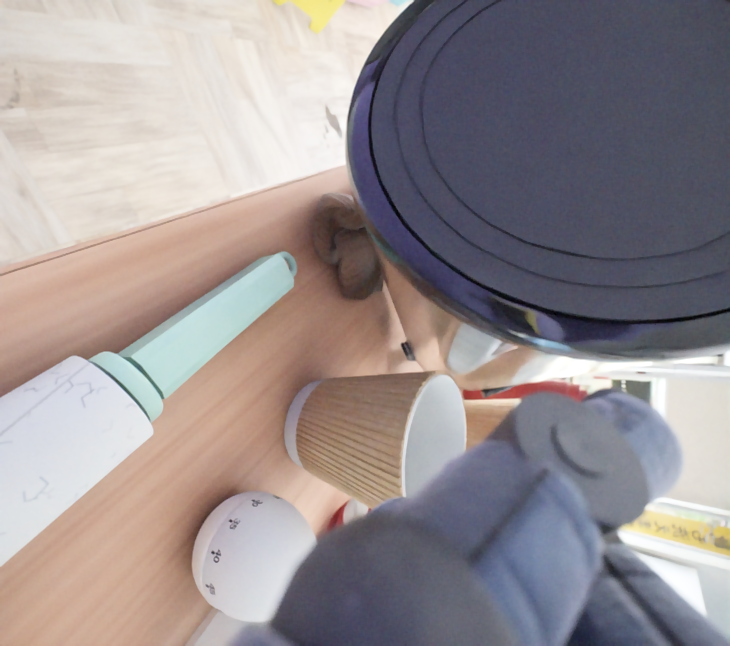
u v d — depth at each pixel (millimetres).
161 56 952
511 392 541
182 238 204
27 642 146
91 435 127
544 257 95
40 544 150
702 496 3929
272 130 1266
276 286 230
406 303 142
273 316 259
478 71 115
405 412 199
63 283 159
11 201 703
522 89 111
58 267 158
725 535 4607
